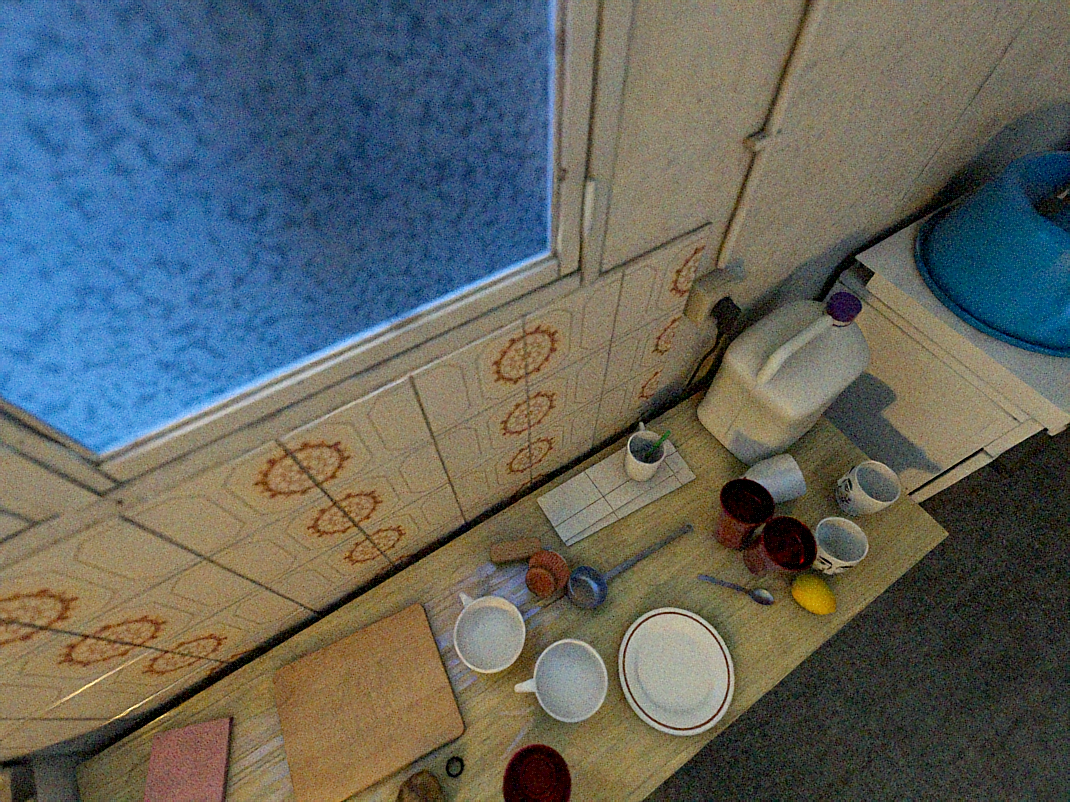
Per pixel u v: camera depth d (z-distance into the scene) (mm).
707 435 1111
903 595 1671
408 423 661
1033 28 845
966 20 714
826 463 1080
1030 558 1737
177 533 570
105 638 643
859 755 1449
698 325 861
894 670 1559
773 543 961
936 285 1047
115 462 463
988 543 1761
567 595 940
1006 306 956
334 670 861
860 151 826
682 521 1013
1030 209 904
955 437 1096
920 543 996
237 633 829
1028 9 789
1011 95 1004
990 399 1002
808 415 903
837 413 1342
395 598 934
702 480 1058
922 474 1210
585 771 806
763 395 910
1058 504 1836
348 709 833
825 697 1521
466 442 785
